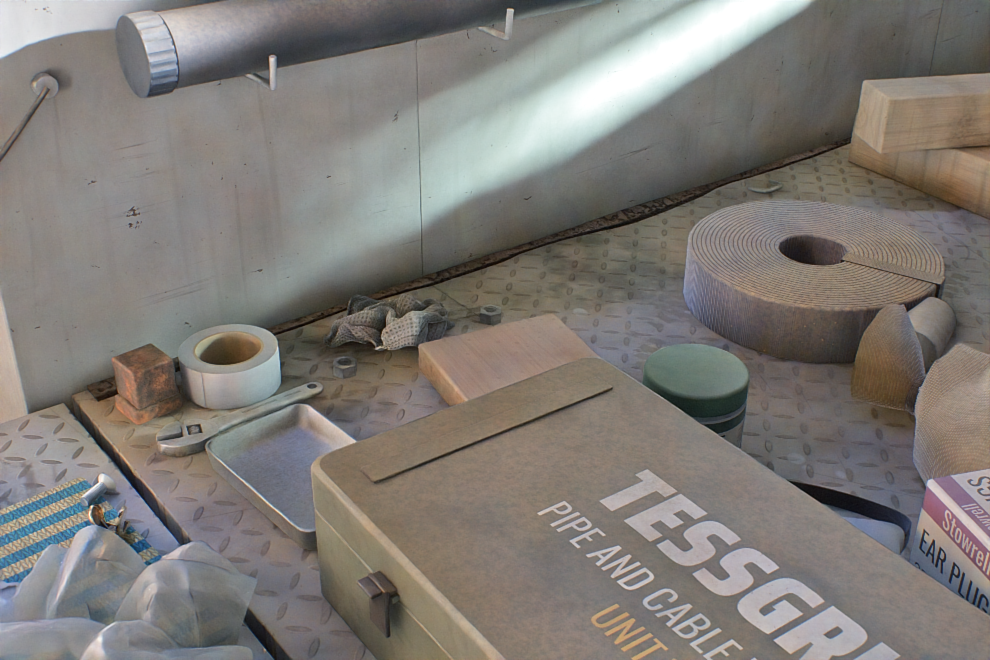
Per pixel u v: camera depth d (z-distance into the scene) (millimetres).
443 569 942
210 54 1268
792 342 1497
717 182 1992
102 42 1282
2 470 1300
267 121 1441
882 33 2109
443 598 915
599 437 1098
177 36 1246
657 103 1836
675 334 1564
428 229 1661
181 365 1404
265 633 1104
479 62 1598
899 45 2154
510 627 888
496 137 1669
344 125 1509
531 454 1075
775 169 2048
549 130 1724
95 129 1316
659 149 1880
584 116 1754
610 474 1050
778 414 1405
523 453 1076
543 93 1688
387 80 1521
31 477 1289
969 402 1243
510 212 1742
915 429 1310
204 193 1429
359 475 1046
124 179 1360
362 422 1384
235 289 1510
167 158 1382
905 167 1981
